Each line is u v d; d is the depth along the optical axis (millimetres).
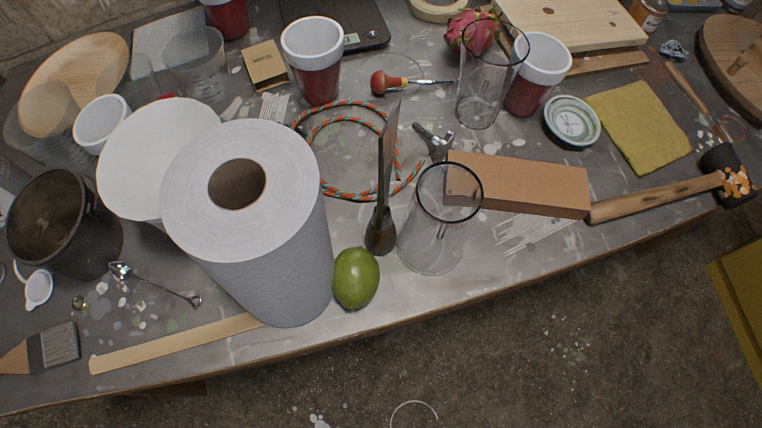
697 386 1243
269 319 431
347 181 559
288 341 471
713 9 777
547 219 542
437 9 676
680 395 1233
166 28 682
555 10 652
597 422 1207
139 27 687
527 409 1231
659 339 1322
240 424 1191
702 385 1244
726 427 1176
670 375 1265
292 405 1224
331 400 1236
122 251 508
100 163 398
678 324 1344
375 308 490
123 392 450
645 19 681
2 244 503
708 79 686
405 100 619
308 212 285
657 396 1235
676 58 689
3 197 458
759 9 1219
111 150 412
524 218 542
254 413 1208
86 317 468
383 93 623
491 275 510
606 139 604
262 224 279
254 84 624
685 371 1269
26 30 611
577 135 593
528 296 1388
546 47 544
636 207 527
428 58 657
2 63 645
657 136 605
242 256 268
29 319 460
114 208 380
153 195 449
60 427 1131
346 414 1219
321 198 313
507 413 1226
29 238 432
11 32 601
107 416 1164
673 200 540
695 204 562
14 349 426
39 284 472
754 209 1490
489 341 1323
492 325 1345
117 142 419
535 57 565
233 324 472
